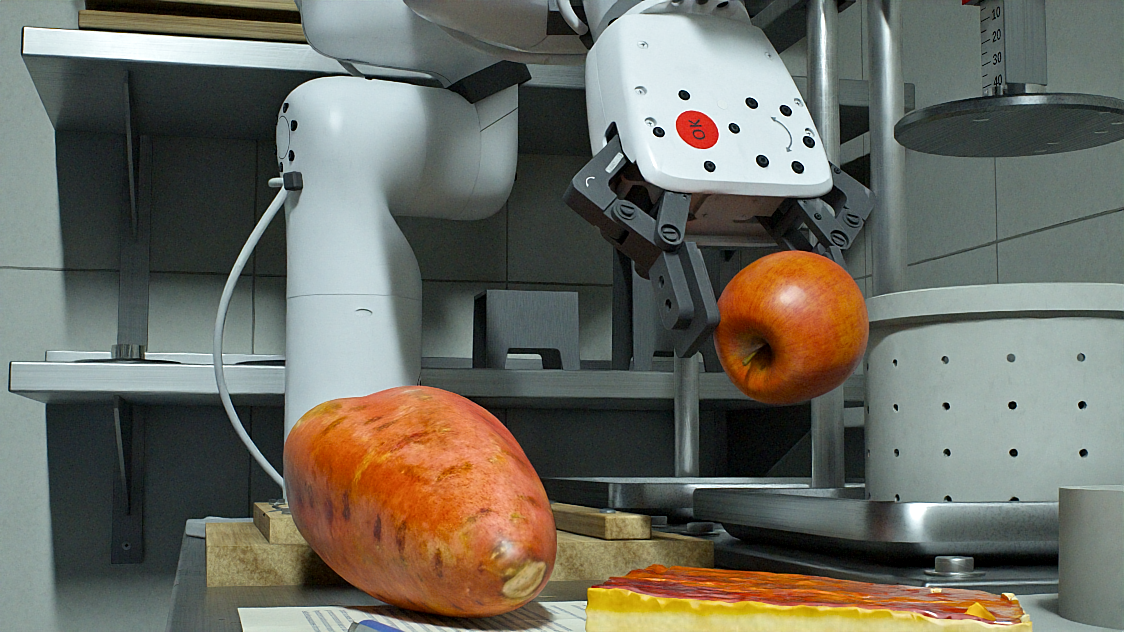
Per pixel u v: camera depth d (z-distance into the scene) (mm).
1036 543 654
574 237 1793
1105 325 715
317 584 689
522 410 1759
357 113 1033
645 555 727
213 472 1672
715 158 666
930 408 738
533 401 1502
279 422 1693
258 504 876
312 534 577
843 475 1030
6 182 1647
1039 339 715
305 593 647
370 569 537
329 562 572
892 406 760
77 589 1627
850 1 1056
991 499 716
